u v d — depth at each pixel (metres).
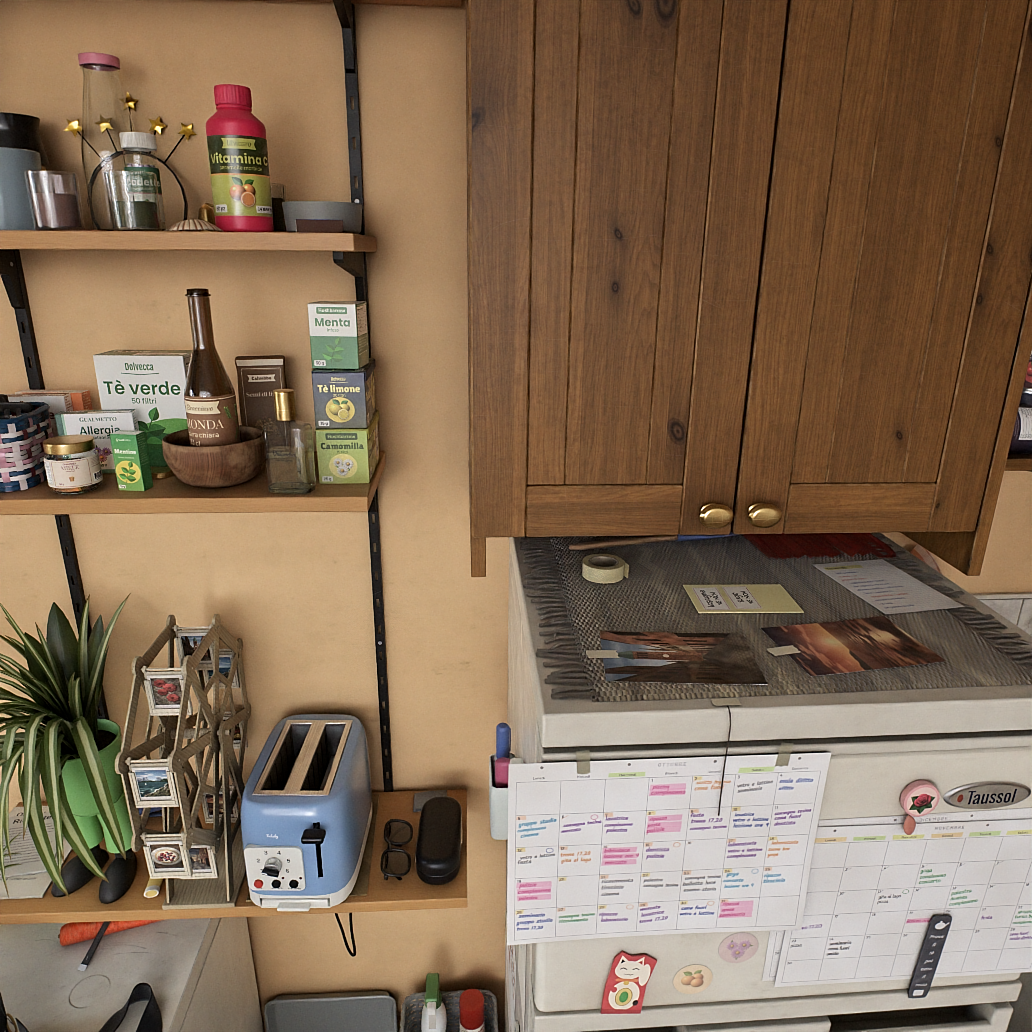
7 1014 1.056
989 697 0.697
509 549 1.167
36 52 0.987
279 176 1.059
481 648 1.330
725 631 0.806
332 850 1.107
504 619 1.315
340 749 1.210
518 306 0.793
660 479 0.871
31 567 1.223
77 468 0.945
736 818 0.711
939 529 0.915
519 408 0.829
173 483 1.008
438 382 1.171
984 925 0.788
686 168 0.762
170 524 1.216
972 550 0.929
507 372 0.815
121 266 1.083
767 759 0.691
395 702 1.354
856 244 0.798
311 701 1.342
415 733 1.379
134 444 0.953
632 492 0.871
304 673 1.322
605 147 0.750
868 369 0.845
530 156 0.746
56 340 1.110
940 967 0.804
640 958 0.764
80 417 1.018
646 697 0.688
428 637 1.316
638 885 0.730
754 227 0.783
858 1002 0.816
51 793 1.000
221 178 0.885
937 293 0.822
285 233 0.855
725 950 0.774
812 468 0.879
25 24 0.975
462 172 1.074
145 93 1.012
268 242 0.856
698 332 0.816
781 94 0.744
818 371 0.841
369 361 1.062
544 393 0.828
